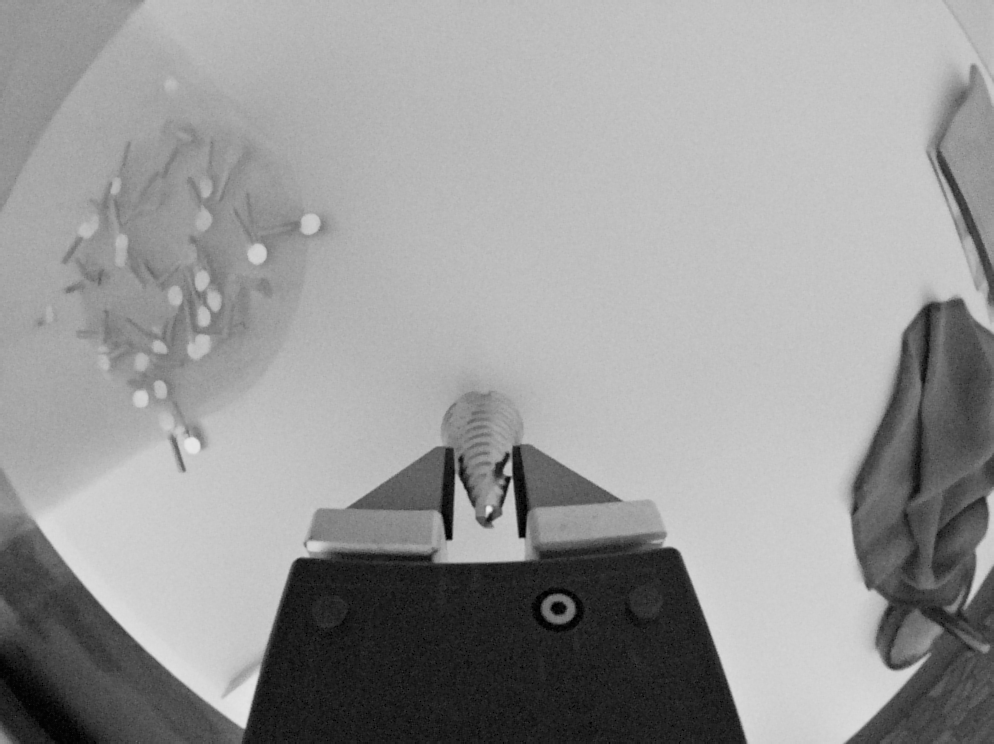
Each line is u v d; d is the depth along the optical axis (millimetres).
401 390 185
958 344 189
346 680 51
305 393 183
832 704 235
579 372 187
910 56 172
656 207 180
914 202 185
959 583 179
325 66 166
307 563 69
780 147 178
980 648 133
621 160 177
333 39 164
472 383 186
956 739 998
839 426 198
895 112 177
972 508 191
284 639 56
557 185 177
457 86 170
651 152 177
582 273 182
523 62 170
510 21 167
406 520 85
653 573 67
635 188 179
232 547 191
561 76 171
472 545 195
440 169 175
